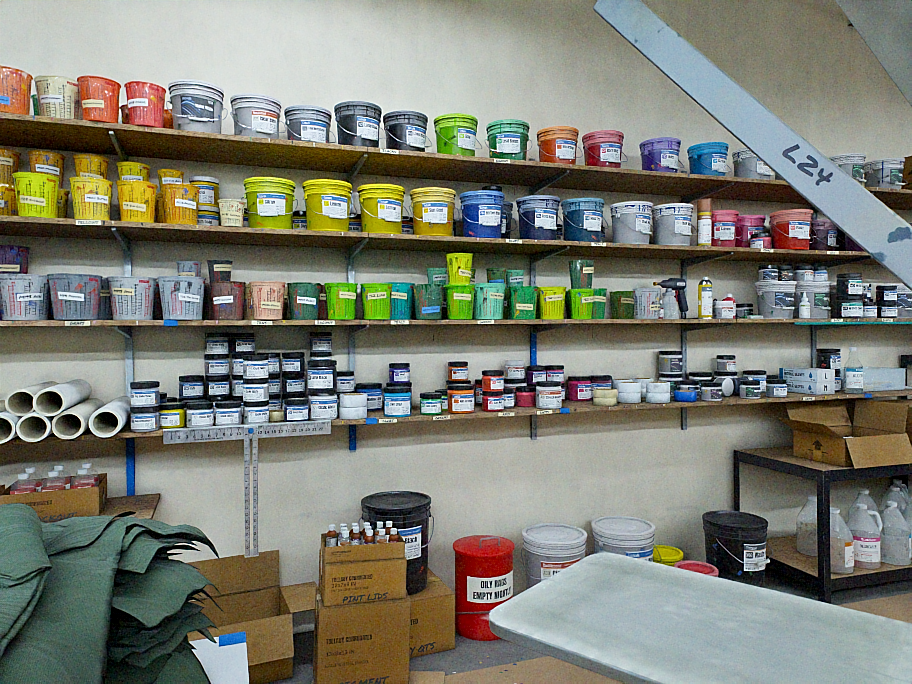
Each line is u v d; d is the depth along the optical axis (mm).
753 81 3785
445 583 3214
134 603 966
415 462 3156
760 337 3831
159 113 2414
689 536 3685
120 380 2735
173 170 2618
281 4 2927
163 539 1088
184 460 2819
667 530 3636
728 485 3769
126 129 2372
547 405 2959
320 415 2639
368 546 2475
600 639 961
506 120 2946
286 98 2938
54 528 1142
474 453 3256
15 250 2489
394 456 3121
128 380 2731
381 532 2513
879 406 3578
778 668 883
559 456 3412
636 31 757
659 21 740
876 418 3583
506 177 3122
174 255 2795
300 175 2961
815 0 3920
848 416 3725
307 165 2873
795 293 3638
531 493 3361
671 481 3642
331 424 2627
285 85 2936
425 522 2842
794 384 3660
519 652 2788
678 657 910
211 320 2473
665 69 736
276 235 2593
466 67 3215
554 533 3193
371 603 2467
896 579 3371
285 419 2606
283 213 2575
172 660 1026
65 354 2670
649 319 3111
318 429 2601
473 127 2902
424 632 2768
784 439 3897
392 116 2839
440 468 3198
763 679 856
